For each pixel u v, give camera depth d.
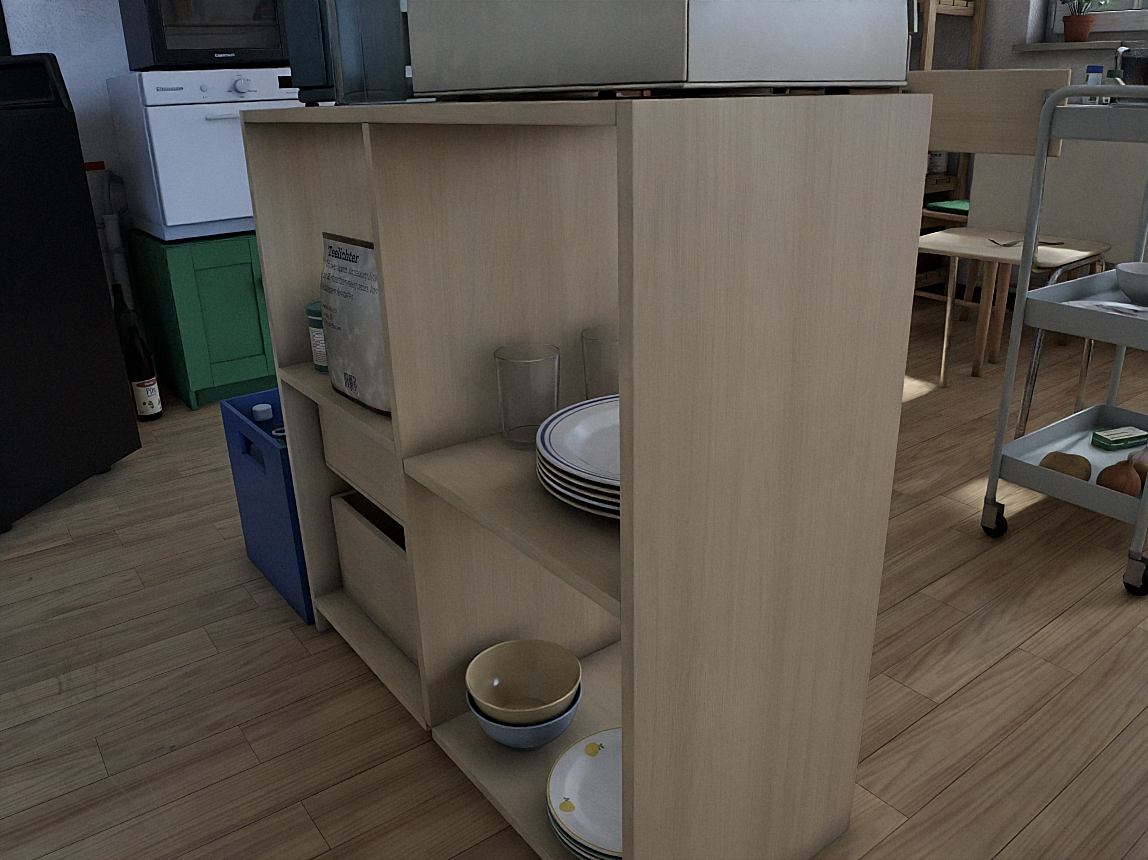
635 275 0.579
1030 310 1.500
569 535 0.790
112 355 1.970
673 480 0.656
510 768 1.028
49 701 1.259
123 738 1.183
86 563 1.648
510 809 0.968
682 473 0.660
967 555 1.592
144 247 2.486
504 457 0.963
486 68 0.736
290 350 1.260
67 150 1.798
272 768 1.127
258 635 1.414
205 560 1.651
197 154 2.269
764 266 0.652
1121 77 2.457
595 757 0.995
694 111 0.571
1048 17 3.078
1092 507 1.485
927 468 1.959
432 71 0.808
